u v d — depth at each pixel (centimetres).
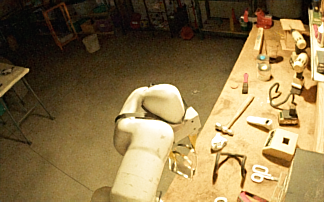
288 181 51.5
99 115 287.0
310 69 134.4
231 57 321.4
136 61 367.1
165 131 44.8
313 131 99.9
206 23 367.2
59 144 262.0
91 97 320.3
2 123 325.9
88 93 329.6
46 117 309.1
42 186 217.3
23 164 246.9
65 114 304.2
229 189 90.7
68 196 203.7
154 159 41.1
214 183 94.7
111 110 289.3
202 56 338.1
